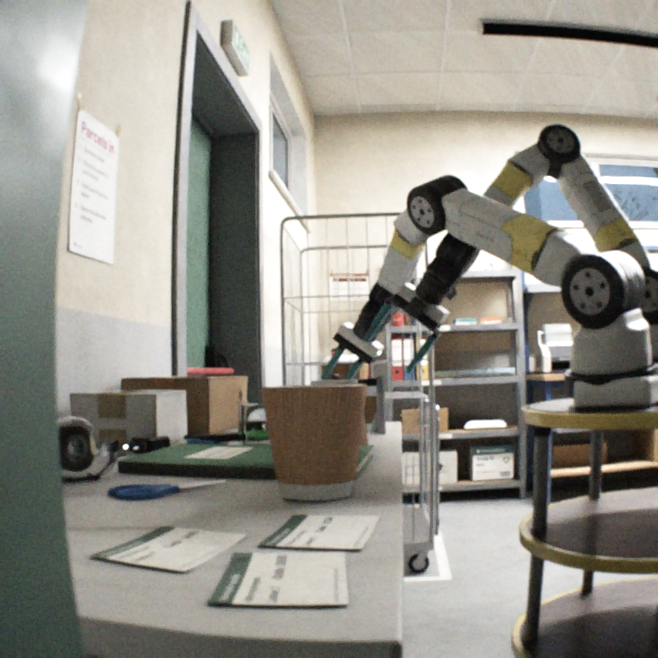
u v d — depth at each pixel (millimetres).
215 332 2833
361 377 3387
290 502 606
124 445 1027
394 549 426
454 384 4489
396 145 5059
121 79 1374
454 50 3938
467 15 3449
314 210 4988
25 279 165
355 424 619
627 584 1247
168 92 1704
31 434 164
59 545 172
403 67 4233
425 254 2936
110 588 331
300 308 3686
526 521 1143
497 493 4658
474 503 4367
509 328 4471
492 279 4865
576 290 979
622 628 1005
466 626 2122
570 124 4902
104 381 1301
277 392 609
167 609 304
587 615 1112
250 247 2856
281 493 628
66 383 1132
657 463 3991
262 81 3047
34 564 155
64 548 174
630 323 945
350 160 5093
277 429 615
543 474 1056
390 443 1093
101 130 1280
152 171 1602
